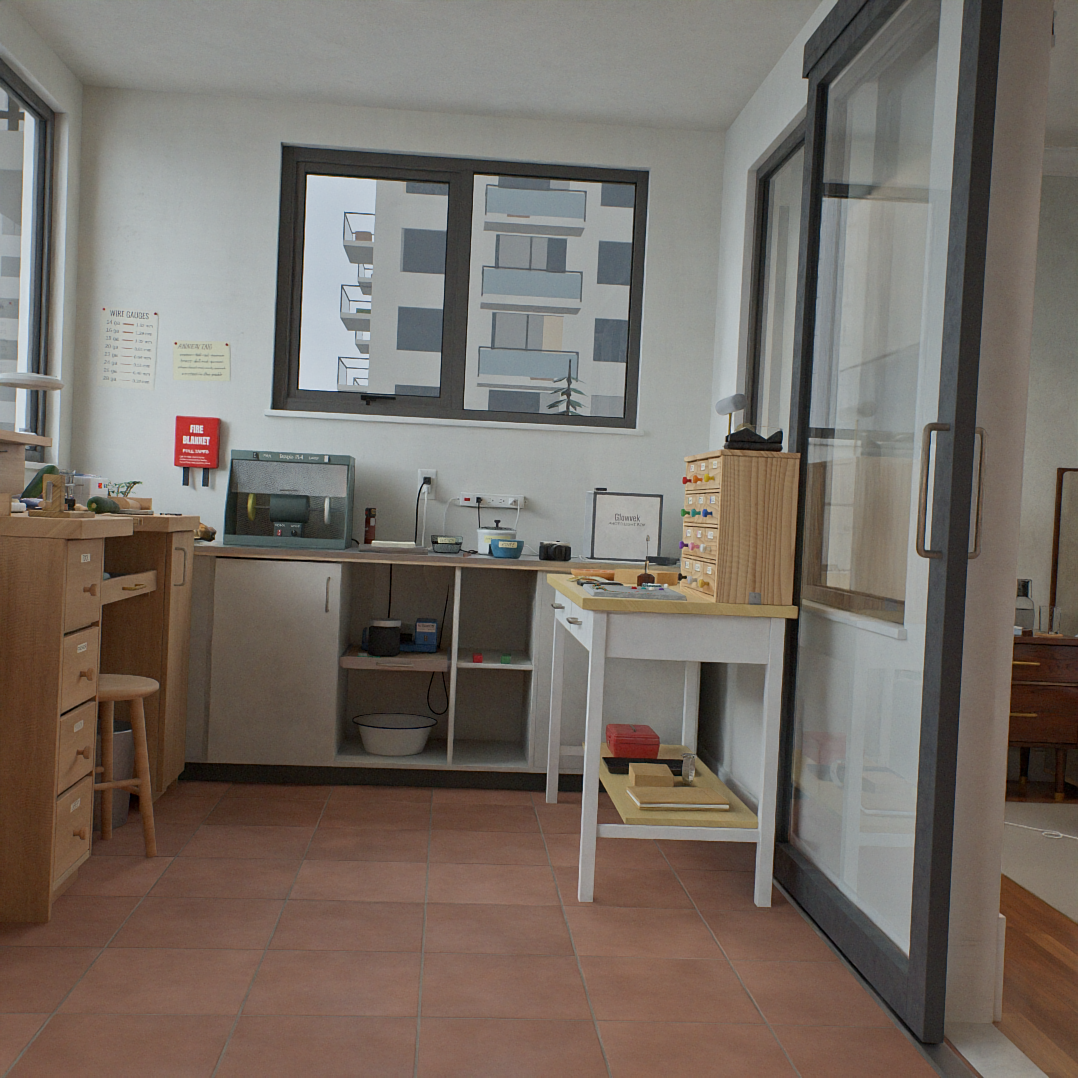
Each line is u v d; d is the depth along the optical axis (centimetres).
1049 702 443.5
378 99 451.7
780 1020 239.1
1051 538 484.0
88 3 378.2
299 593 411.0
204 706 411.9
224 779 416.9
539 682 419.5
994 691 241.3
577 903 303.8
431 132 462.9
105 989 239.2
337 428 463.5
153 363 458.0
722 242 466.9
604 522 433.6
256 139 458.5
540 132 465.7
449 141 463.4
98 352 456.5
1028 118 238.6
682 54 394.3
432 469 466.4
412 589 467.1
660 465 472.5
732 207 452.6
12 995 234.9
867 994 254.7
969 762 241.4
